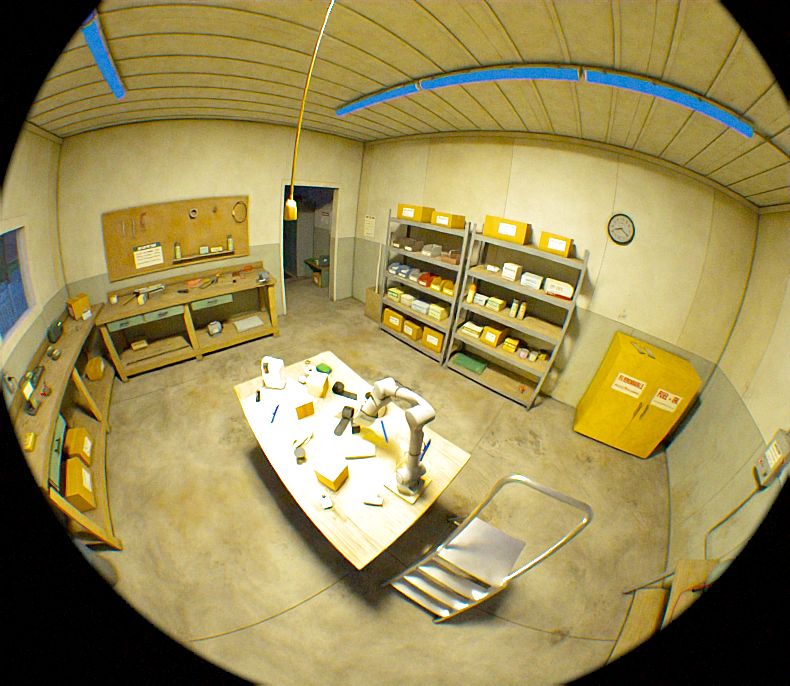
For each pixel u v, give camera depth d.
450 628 0.361
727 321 0.906
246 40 0.689
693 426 1.007
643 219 1.547
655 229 1.474
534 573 0.664
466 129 2.543
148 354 1.683
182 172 1.806
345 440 0.988
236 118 2.033
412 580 0.576
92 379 0.840
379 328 3.691
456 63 1.151
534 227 2.368
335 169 3.574
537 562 0.359
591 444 1.736
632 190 1.559
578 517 1.013
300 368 1.420
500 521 1.140
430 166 3.063
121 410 0.981
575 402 2.294
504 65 1.025
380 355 3.097
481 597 0.386
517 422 2.150
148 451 0.867
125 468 0.560
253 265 3.025
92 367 0.867
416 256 2.955
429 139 2.971
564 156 1.952
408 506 0.706
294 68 1.204
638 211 1.567
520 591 0.552
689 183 1.068
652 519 0.641
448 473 0.875
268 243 3.133
